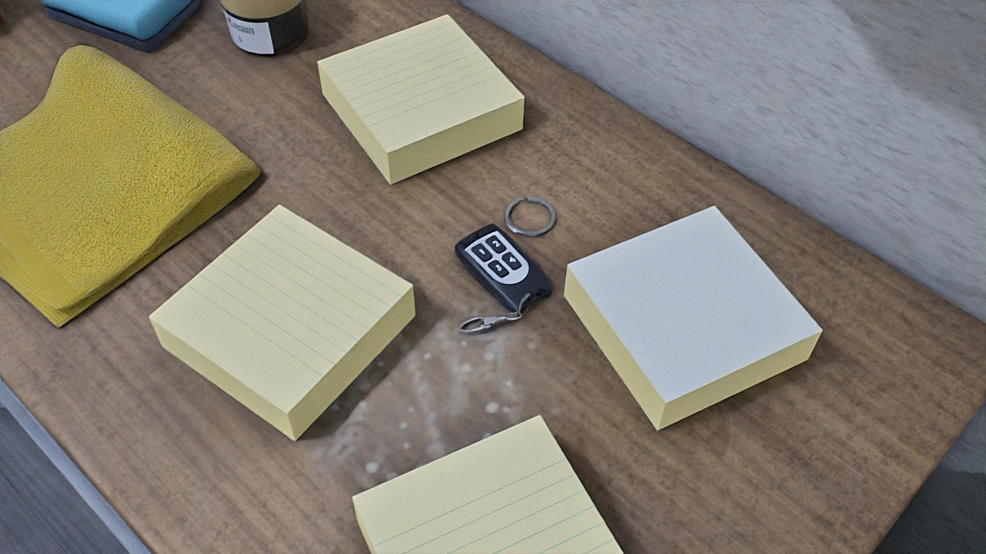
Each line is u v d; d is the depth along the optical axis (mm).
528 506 460
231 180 603
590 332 557
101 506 1286
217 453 507
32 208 594
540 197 622
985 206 526
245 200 616
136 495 492
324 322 523
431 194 622
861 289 580
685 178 634
